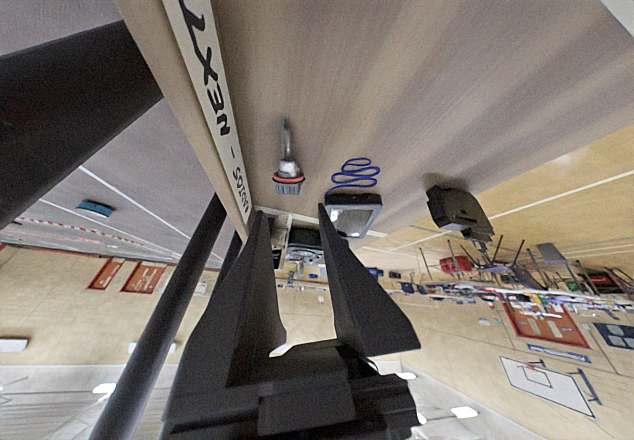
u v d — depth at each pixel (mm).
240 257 70
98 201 597
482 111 92
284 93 93
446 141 111
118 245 5580
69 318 8135
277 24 69
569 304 2921
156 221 746
